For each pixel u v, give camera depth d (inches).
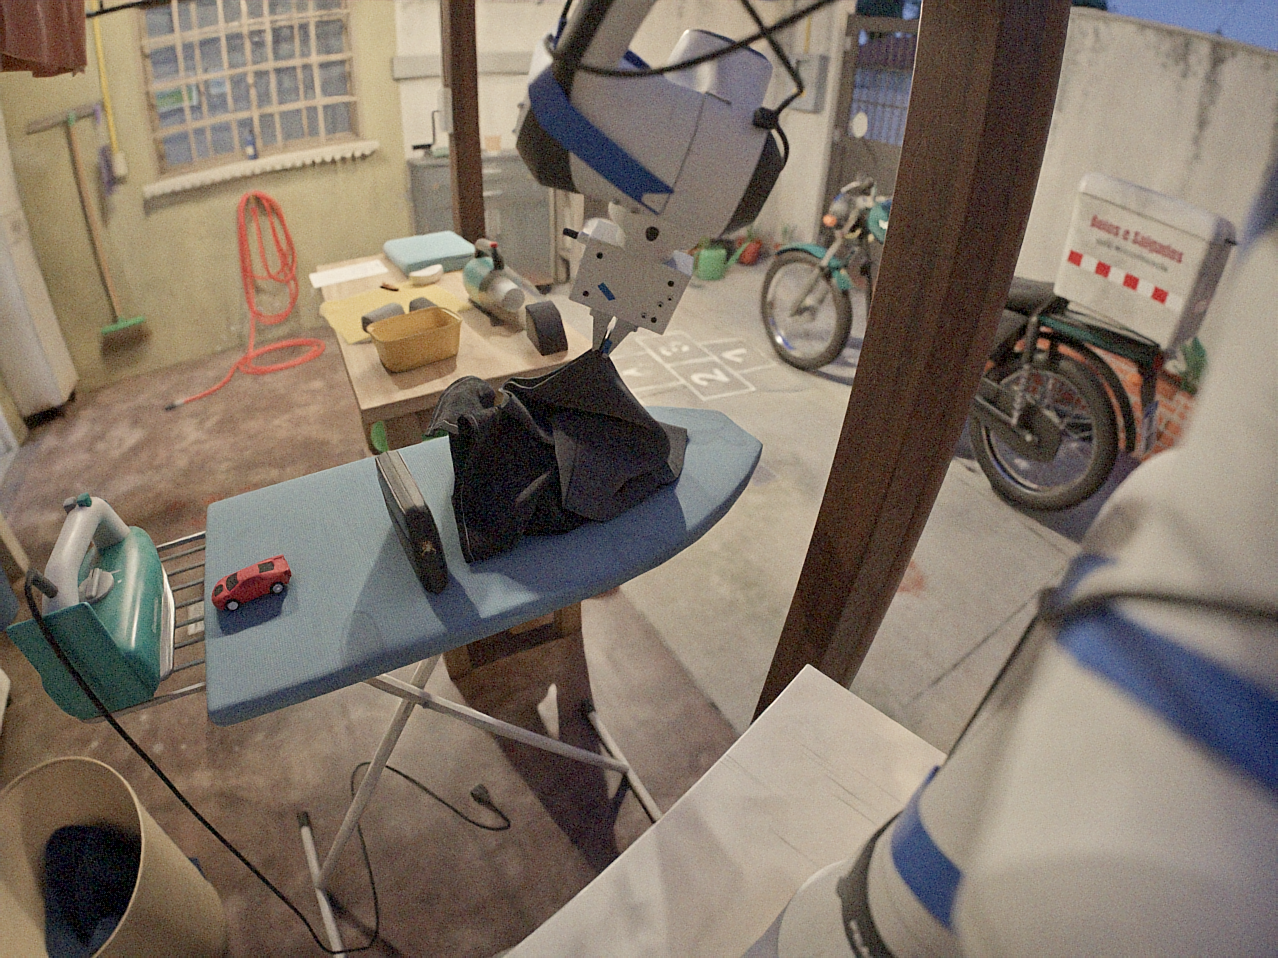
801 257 106.10
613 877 15.36
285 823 43.21
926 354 22.06
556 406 30.04
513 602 22.19
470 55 61.68
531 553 24.33
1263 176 64.49
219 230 108.51
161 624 18.93
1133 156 86.42
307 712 52.68
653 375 112.59
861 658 37.35
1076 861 3.31
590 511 25.16
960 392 25.43
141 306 106.67
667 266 20.81
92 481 80.92
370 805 45.75
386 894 39.57
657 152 13.59
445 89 62.75
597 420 27.10
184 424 95.86
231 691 17.87
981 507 82.21
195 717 50.31
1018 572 70.81
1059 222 106.51
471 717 33.78
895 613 65.57
